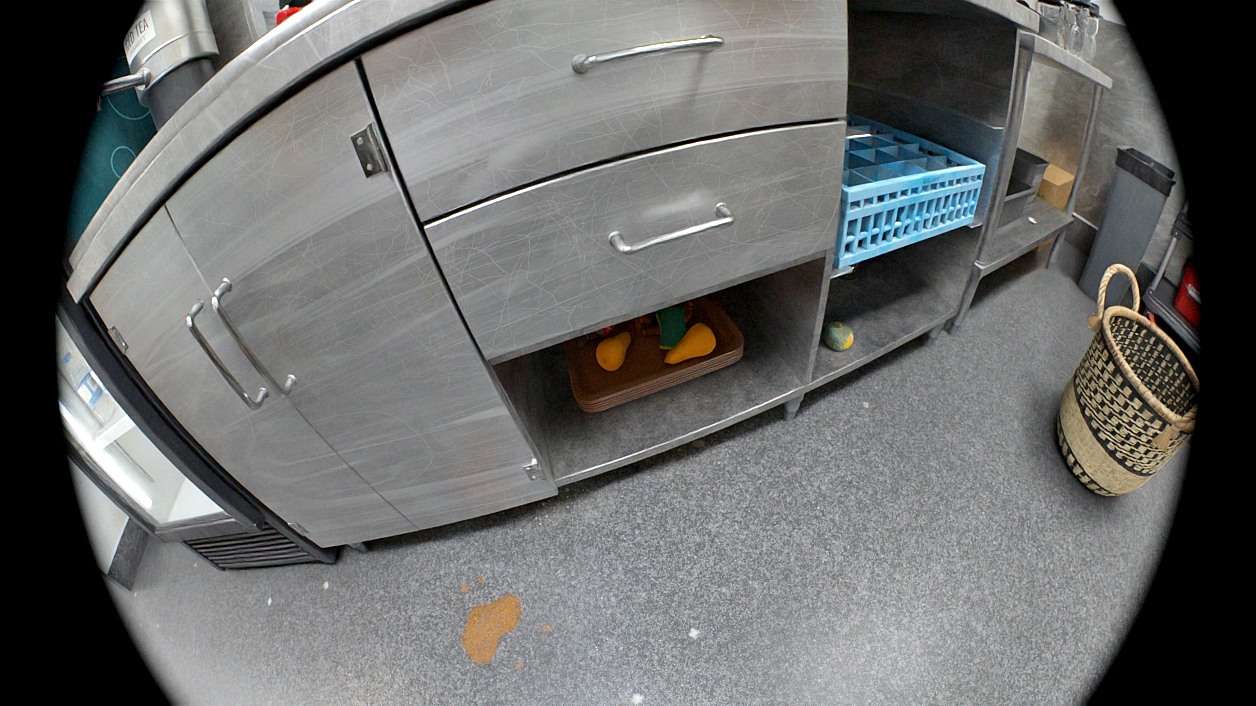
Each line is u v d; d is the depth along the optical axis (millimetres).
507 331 465
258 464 461
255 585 660
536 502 836
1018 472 577
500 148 342
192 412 361
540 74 312
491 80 302
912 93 727
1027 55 412
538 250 417
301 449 472
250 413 405
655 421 772
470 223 376
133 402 281
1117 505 373
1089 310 806
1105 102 652
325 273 348
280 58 200
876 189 537
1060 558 395
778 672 485
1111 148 710
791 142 417
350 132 282
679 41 292
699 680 506
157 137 170
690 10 305
